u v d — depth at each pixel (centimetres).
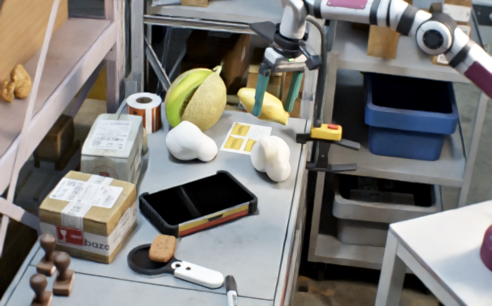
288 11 162.5
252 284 154.7
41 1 188.8
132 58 221.4
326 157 204.4
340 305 288.3
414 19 152.7
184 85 200.0
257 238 167.8
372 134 272.2
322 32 189.0
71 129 218.7
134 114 201.0
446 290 160.9
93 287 151.2
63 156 215.0
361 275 303.9
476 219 180.3
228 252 163.1
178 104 201.4
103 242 155.2
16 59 178.3
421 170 268.7
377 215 281.2
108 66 216.3
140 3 213.3
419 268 168.8
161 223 164.9
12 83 165.3
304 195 235.4
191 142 187.9
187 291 151.9
